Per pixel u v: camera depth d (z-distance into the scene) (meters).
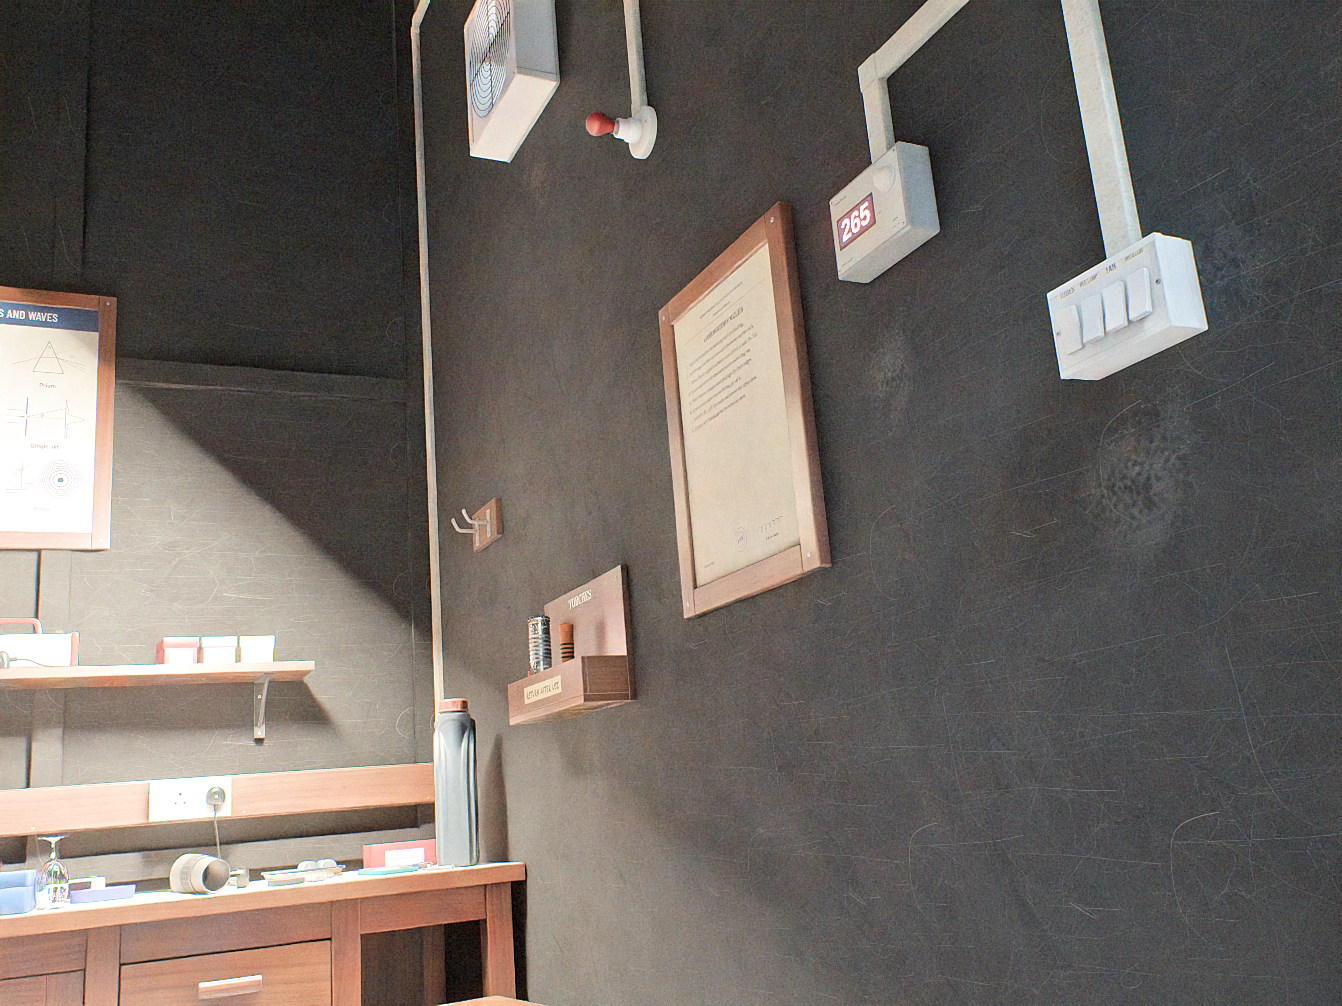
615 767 2.205
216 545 3.157
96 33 3.370
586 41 2.460
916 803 1.420
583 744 2.346
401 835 3.145
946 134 1.414
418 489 3.401
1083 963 1.182
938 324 1.414
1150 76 1.145
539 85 2.594
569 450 2.468
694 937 1.907
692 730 1.937
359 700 3.211
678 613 1.997
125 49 3.393
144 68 3.402
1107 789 1.161
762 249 1.760
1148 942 1.113
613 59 2.329
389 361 3.489
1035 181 1.278
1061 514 1.227
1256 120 1.040
